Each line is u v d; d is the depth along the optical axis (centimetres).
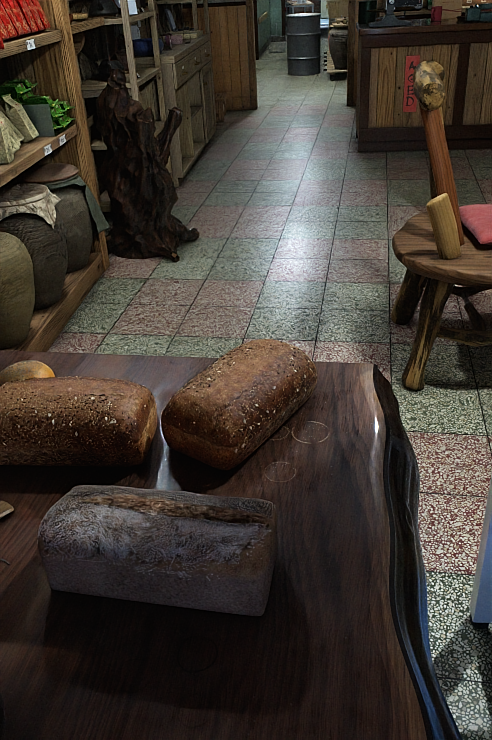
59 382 96.4
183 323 301.1
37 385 96.2
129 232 365.2
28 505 87.9
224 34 702.5
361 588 73.5
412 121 533.1
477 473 204.3
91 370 117.0
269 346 102.4
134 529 71.1
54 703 63.7
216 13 693.5
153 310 314.2
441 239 222.7
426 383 248.6
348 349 273.3
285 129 641.0
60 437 90.7
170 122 367.2
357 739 59.3
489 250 231.3
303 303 312.3
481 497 195.2
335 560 77.1
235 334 289.5
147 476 91.7
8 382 106.2
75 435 90.3
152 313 311.5
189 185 492.4
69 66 307.8
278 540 80.2
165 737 60.3
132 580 71.3
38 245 275.1
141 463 93.2
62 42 303.0
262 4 1193.0
